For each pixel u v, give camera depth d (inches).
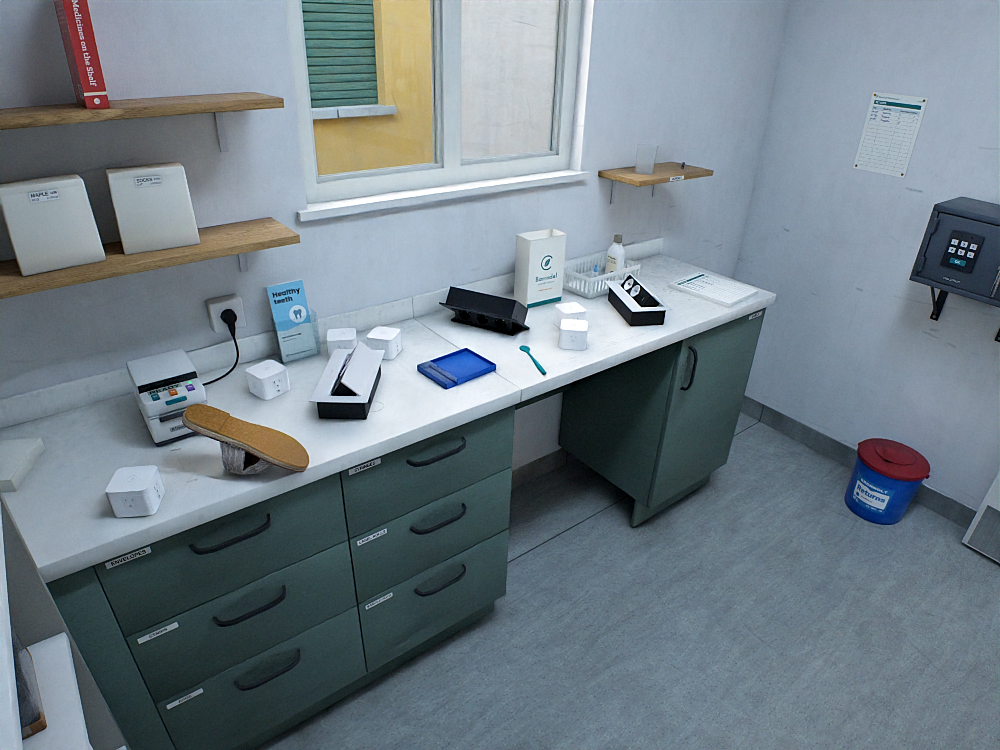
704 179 102.87
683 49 87.53
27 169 48.27
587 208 89.01
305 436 54.67
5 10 43.28
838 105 96.52
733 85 97.54
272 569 53.78
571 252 90.73
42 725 32.73
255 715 59.95
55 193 45.63
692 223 105.82
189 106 46.97
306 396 60.58
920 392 98.86
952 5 80.36
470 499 66.33
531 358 68.50
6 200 43.84
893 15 86.48
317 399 55.44
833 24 93.41
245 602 53.43
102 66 48.52
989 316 87.87
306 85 61.00
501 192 78.56
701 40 88.99
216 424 48.05
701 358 83.96
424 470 60.26
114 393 59.20
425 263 76.02
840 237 102.45
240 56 54.44
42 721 32.69
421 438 57.16
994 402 90.35
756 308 86.16
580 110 81.86
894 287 97.70
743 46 95.16
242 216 60.48
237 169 58.37
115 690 48.82
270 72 56.53
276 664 58.83
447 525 65.79
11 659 24.51
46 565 40.59
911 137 89.42
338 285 70.06
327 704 69.72
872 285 100.43
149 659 49.67
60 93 47.55
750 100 101.78
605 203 90.83
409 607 67.64
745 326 87.97
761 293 88.32
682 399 85.37
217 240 54.94
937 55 83.65
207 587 50.35
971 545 93.04
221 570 50.52
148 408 50.55
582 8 76.58
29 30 44.66
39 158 48.47
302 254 65.93
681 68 88.87
